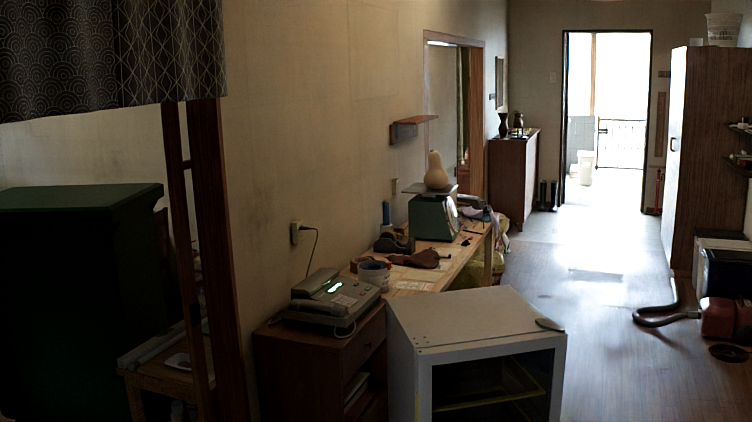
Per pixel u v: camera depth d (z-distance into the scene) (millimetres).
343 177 2661
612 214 6470
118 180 4280
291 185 2225
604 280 4482
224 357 1991
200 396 1989
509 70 6739
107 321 2451
